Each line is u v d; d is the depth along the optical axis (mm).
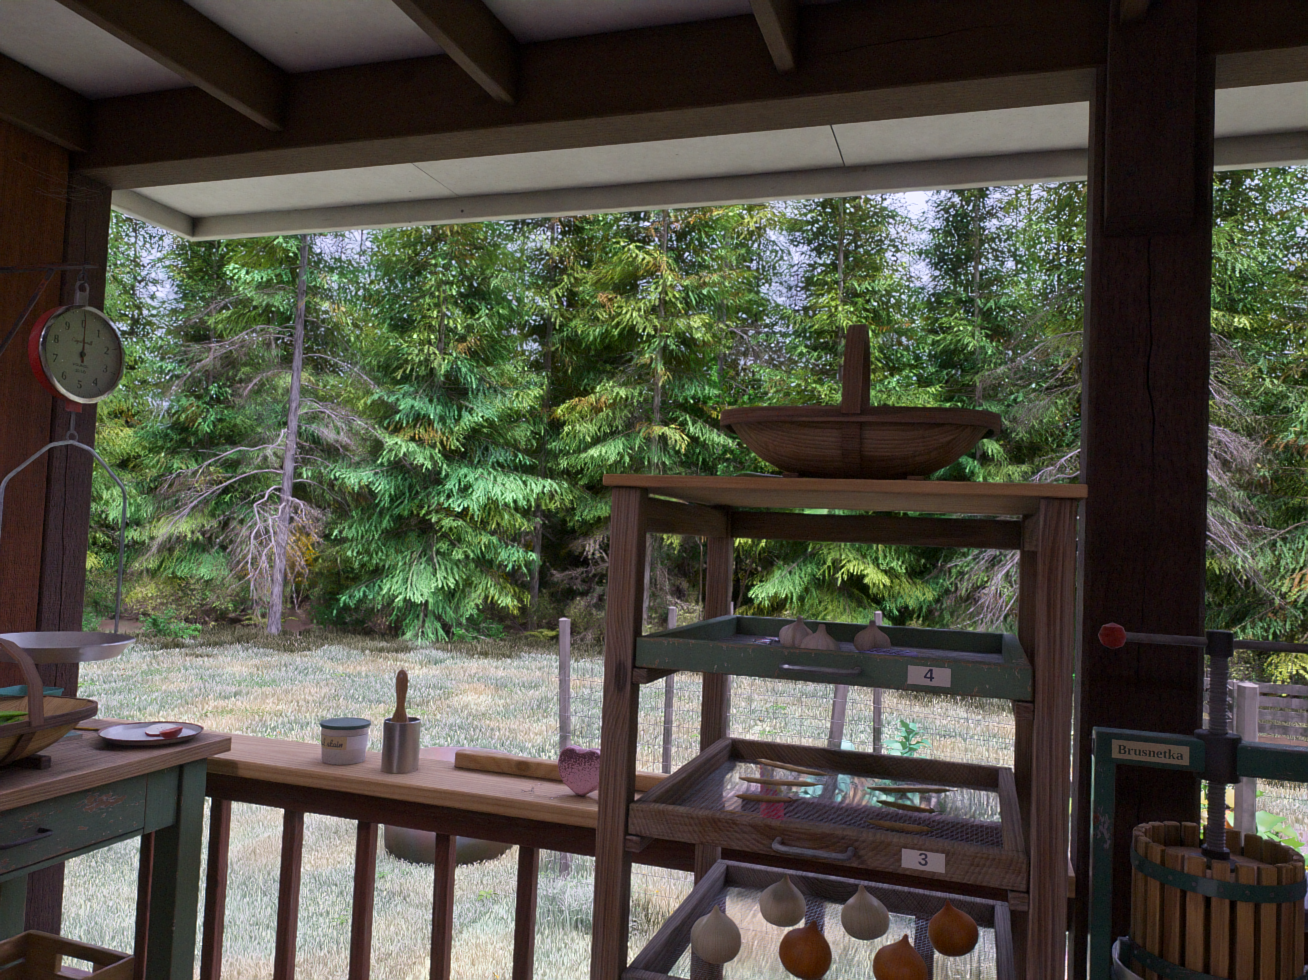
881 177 2714
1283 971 1285
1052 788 1129
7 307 2365
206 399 20853
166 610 19403
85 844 1910
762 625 1742
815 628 1713
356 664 15724
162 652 15944
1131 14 1663
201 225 3463
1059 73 1786
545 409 23857
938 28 1847
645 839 1304
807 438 1422
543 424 23335
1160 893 1354
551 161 2800
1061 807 1125
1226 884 1291
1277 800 9771
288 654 16491
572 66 2086
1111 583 1692
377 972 4893
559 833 2097
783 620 1731
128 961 2112
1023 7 1800
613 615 1310
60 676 2530
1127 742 1414
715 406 21033
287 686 13239
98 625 18214
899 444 1392
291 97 2316
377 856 6525
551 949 5274
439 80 2189
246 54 2187
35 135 2421
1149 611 1671
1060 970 1115
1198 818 1637
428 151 2291
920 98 1909
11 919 2311
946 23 1843
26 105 2344
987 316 20556
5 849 1711
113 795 1969
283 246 20338
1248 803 4621
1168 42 1674
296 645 17688
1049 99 1889
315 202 3247
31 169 2414
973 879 1154
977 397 20844
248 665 14913
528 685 14548
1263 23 1674
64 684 2542
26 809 1788
